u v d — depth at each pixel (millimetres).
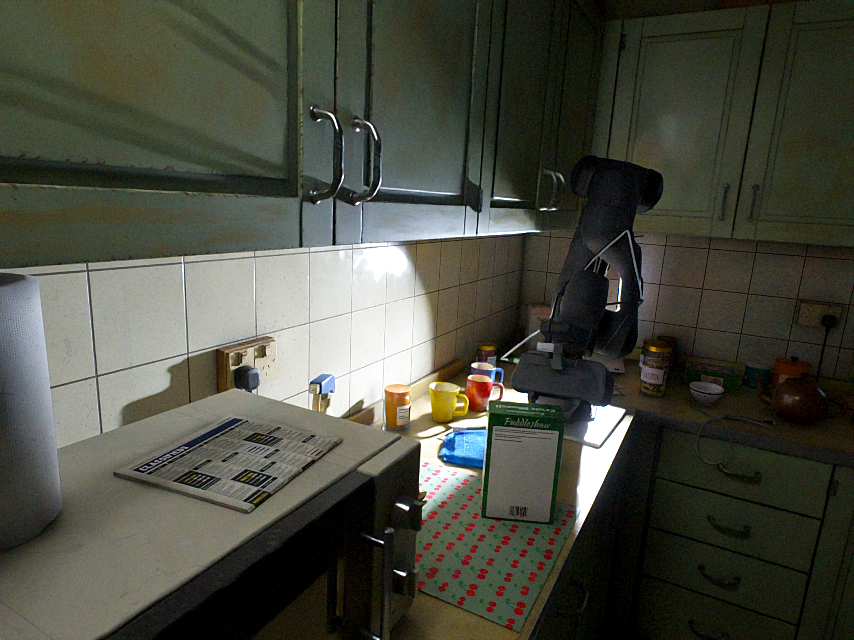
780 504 1524
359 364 1366
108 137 435
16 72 374
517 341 2391
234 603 457
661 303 2141
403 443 722
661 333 2160
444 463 1245
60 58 397
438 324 1731
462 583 851
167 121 478
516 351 2243
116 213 448
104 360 783
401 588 695
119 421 817
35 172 397
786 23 1561
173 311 871
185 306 890
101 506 541
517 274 2343
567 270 1430
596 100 1829
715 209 1723
